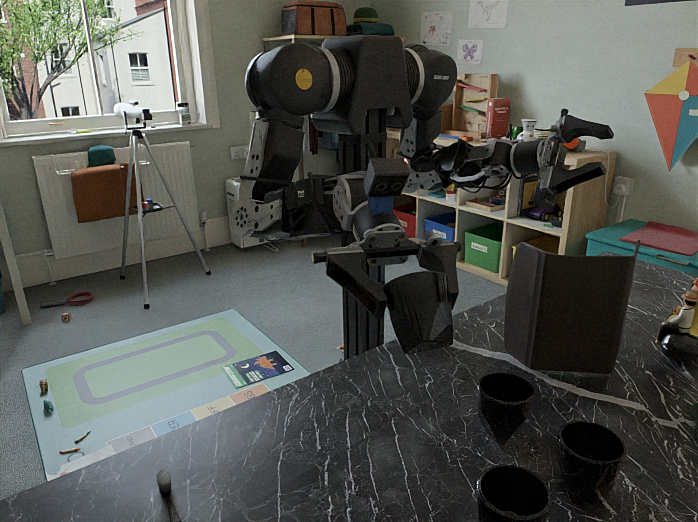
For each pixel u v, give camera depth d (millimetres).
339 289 2951
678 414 685
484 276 3070
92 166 2992
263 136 780
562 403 714
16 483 1583
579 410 698
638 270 1165
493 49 3116
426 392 744
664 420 674
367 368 806
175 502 560
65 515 543
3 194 2862
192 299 2852
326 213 702
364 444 644
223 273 3206
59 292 2967
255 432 668
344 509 549
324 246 3656
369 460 617
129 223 3231
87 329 2537
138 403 1961
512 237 2929
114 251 3289
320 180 696
